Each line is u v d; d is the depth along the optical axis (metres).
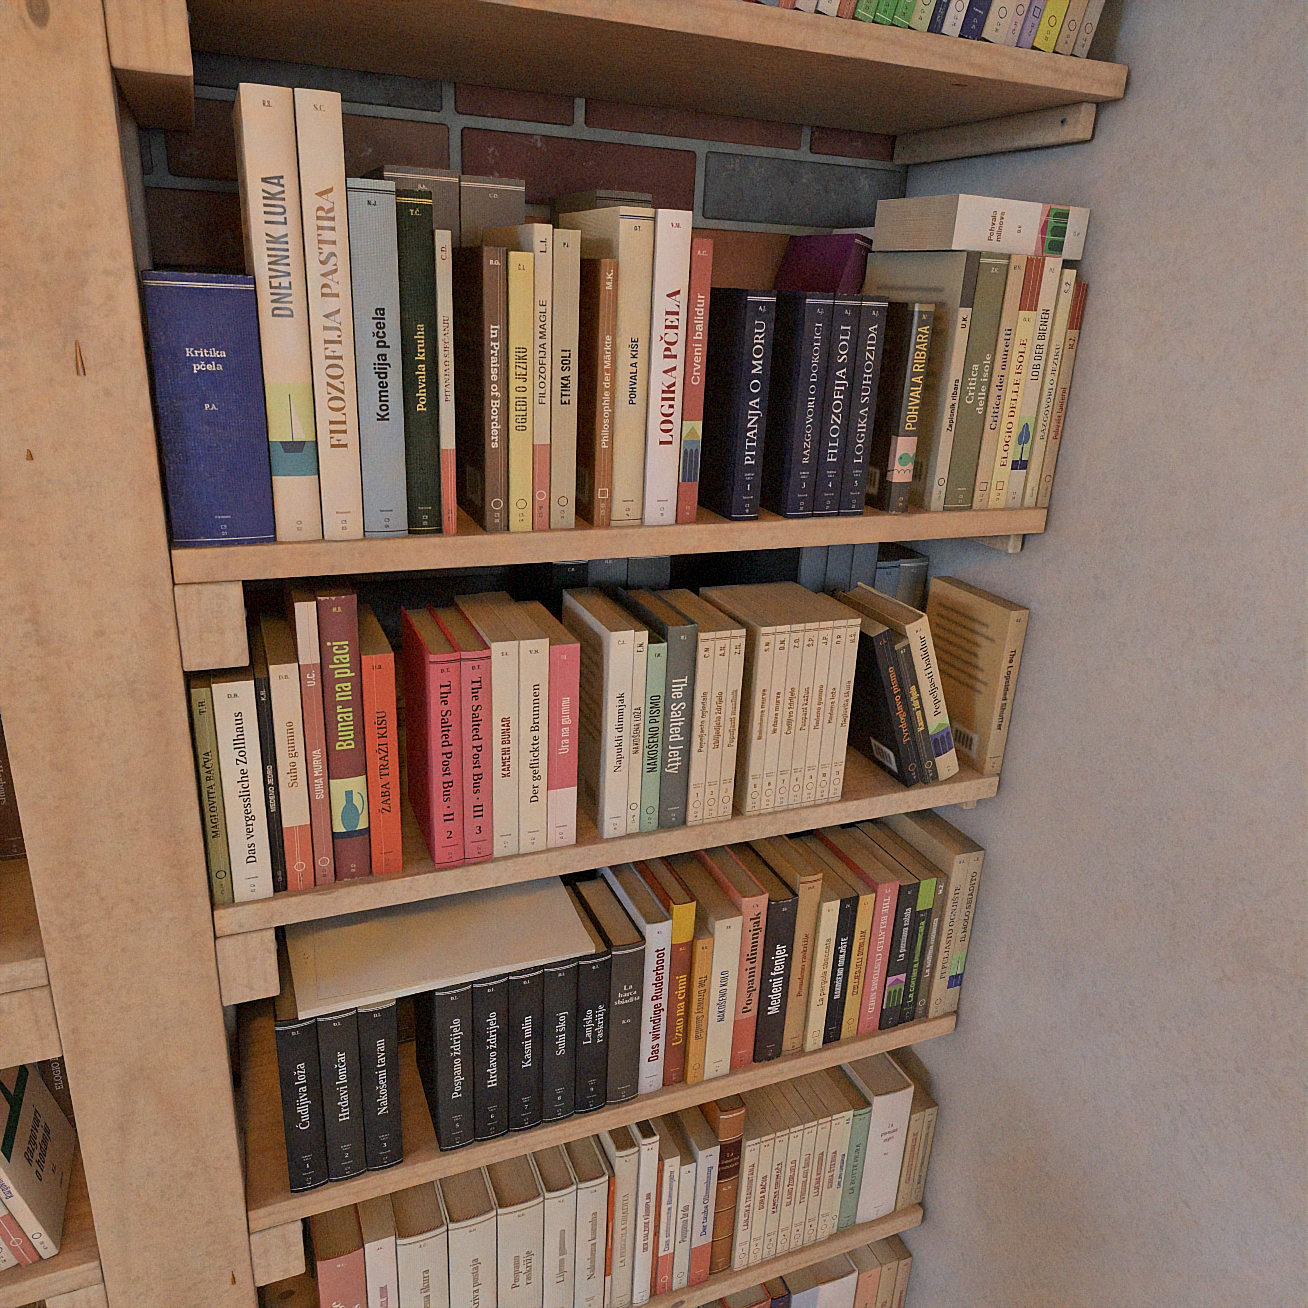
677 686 0.913
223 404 0.694
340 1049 0.899
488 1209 1.041
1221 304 0.829
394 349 0.726
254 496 0.722
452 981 0.922
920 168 1.143
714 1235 1.187
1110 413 0.934
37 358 0.636
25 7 0.579
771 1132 1.161
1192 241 0.845
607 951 0.980
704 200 1.097
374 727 0.818
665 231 0.772
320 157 0.668
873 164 1.160
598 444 0.809
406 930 0.983
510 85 0.957
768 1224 1.209
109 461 0.670
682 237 0.778
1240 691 0.850
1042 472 0.993
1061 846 1.043
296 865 0.829
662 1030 1.048
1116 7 0.887
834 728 0.996
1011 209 0.894
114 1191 0.848
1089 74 0.859
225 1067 0.850
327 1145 0.931
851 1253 1.351
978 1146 1.210
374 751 0.825
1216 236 0.826
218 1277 0.917
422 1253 1.014
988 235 0.893
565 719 0.879
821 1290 1.304
